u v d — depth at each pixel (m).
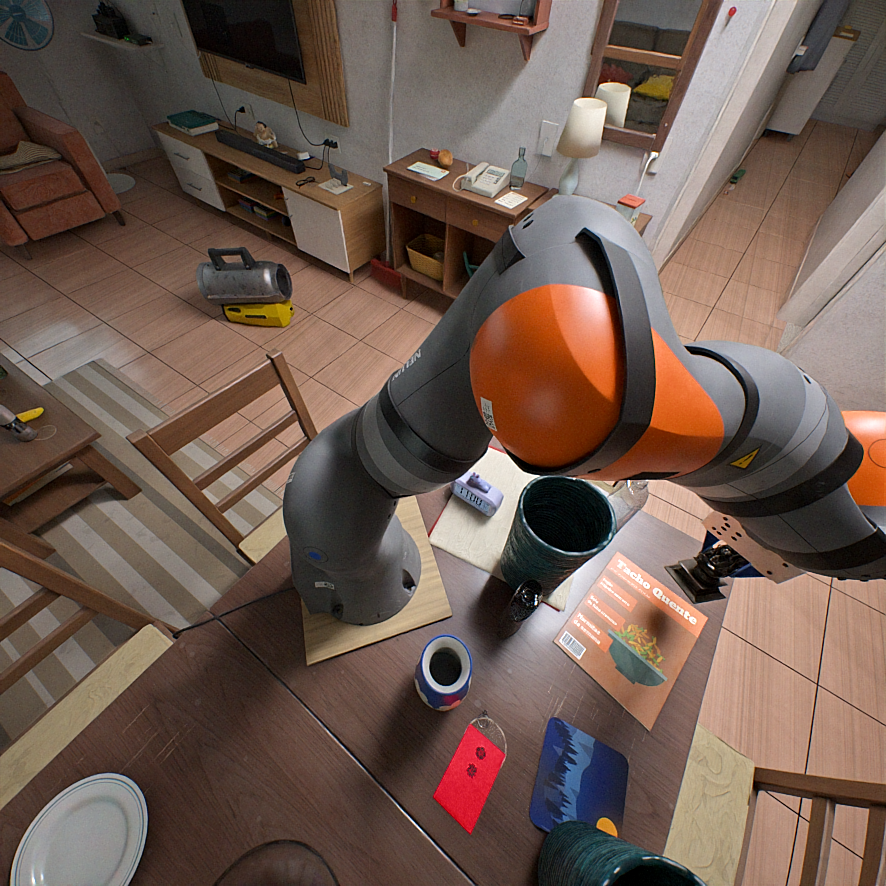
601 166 1.927
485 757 0.730
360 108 2.465
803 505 0.354
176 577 1.654
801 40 3.130
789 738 1.407
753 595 1.682
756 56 2.092
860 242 2.338
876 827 0.726
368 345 2.546
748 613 1.639
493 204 1.993
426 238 2.687
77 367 2.342
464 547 0.958
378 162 2.617
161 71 3.285
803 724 1.431
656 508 1.903
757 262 3.191
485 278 0.304
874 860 0.696
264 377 1.095
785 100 4.454
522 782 0.716
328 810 0.690
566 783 0.715
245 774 0.715
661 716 0.779
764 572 0.619
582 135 1.720
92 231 3.191
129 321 2.594
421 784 0.711
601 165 1.925
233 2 2.380
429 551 0.941
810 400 0.324
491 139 2.133
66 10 3.154
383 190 2.725
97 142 3.652
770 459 0.325
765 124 4.590
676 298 2.908
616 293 0.231
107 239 3.135
